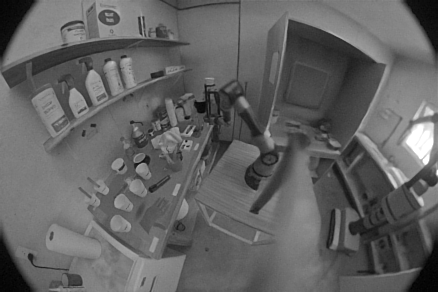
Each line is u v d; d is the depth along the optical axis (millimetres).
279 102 1317
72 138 330
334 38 423
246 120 408
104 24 205
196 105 1148
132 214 437
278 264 58
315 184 1463
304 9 544
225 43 1078
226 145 2186
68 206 272
